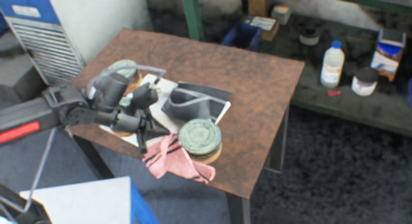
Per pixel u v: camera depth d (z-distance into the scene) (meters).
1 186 0.633
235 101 1.001
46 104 0.587
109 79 0.636
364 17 1.830
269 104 0.977
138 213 1.016
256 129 0.924
